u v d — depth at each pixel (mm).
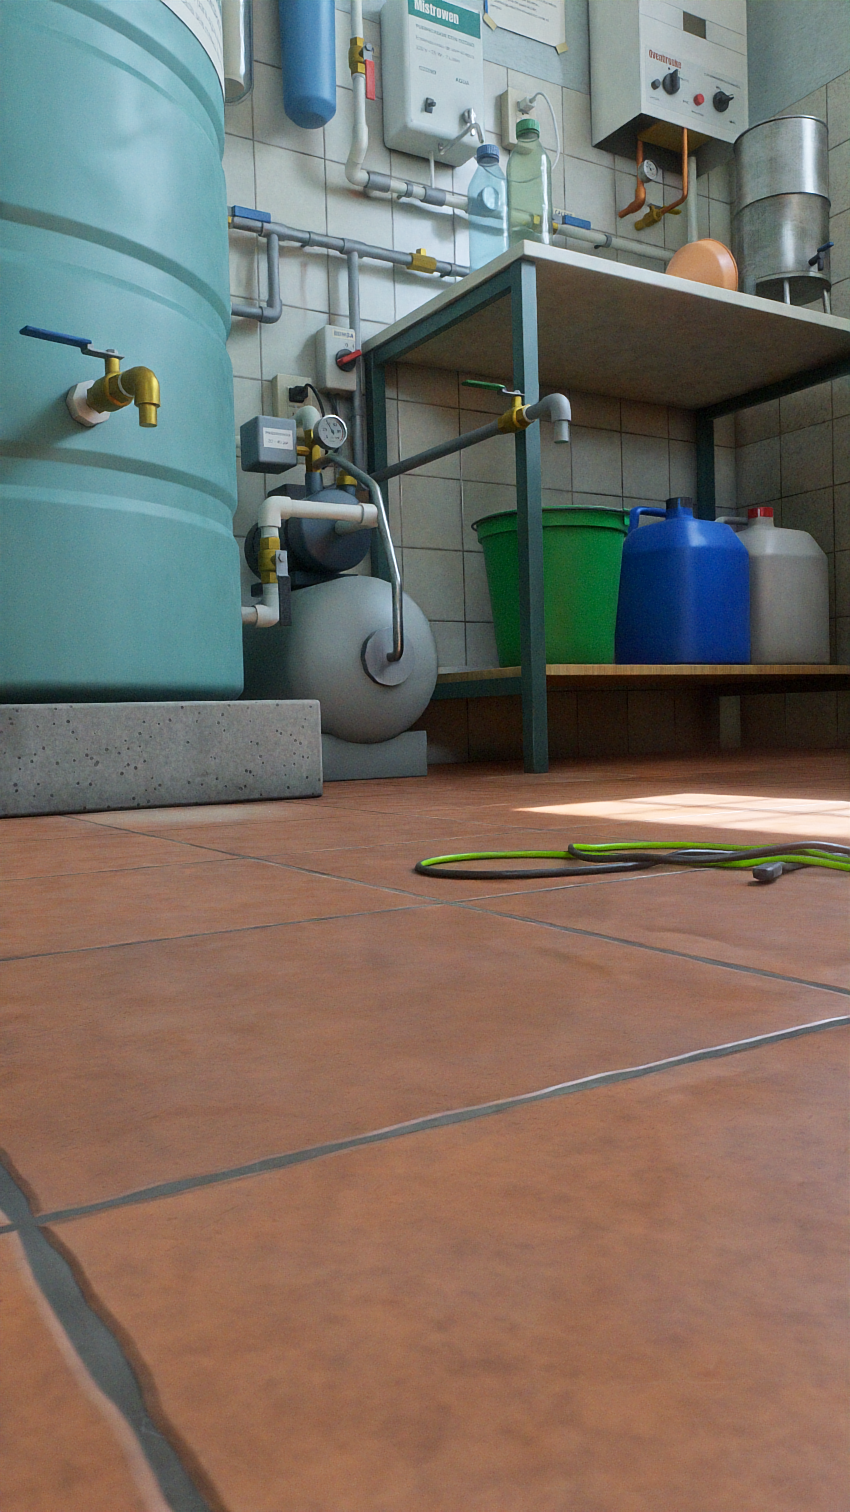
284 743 1342
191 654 1367
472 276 1904
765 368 2410
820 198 2269
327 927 487
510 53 2438
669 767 1897
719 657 2116
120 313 1274
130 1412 144
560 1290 172
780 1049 291
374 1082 274
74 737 1213
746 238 2312
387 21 2230
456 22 2239
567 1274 176
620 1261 180
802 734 2664
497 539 2021
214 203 1450
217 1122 249
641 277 1909
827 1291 169
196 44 1402
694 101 2487
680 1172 215
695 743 2748
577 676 1944
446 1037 311
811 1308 164
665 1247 184
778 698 2721
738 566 2147
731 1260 179
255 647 1827
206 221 1421
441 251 2349
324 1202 206
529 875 618
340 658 1698
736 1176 212
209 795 1293
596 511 1967
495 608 2065
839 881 574
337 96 2218
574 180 2529
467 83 2255
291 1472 132
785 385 2492
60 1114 258
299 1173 220
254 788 1322
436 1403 144
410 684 1752
